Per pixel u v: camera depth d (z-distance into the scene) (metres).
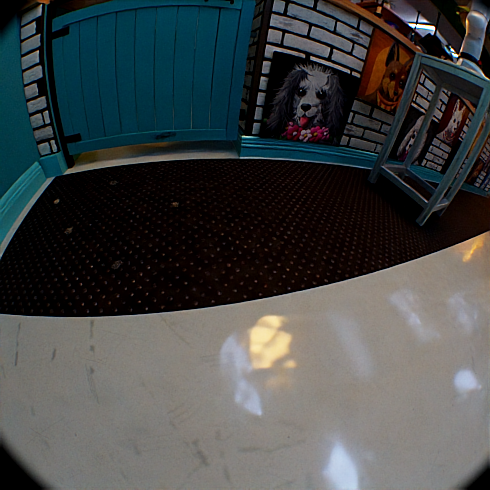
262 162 1.019
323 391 0.333
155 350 0.349
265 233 0.637
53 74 0.450
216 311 0.437
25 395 0.172
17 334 0.252
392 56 0.705
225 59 0.703
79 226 0.534
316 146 1.090
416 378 0.343
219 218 0.657
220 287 0.480
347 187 0.980
